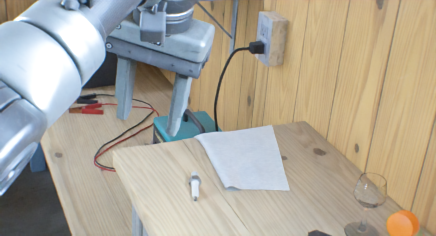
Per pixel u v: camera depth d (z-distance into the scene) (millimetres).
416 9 1004
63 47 453
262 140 1287
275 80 1490
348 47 1194
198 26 669
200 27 668
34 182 2582
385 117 1117
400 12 1041
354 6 1159
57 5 466
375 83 1131
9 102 388
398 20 1049
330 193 1130
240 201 1089
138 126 1923
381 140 1137
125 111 750
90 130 1881
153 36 578
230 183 1114
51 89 430
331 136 1293
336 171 1199
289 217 1057
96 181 1640
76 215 1504
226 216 1048
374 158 1164
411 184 1074
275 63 1434
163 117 1627
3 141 365
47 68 431
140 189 1102
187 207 1063
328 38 1255
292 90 1420
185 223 1023
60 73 438
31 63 426
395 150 1103
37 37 436
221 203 1080
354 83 1192
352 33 1176
